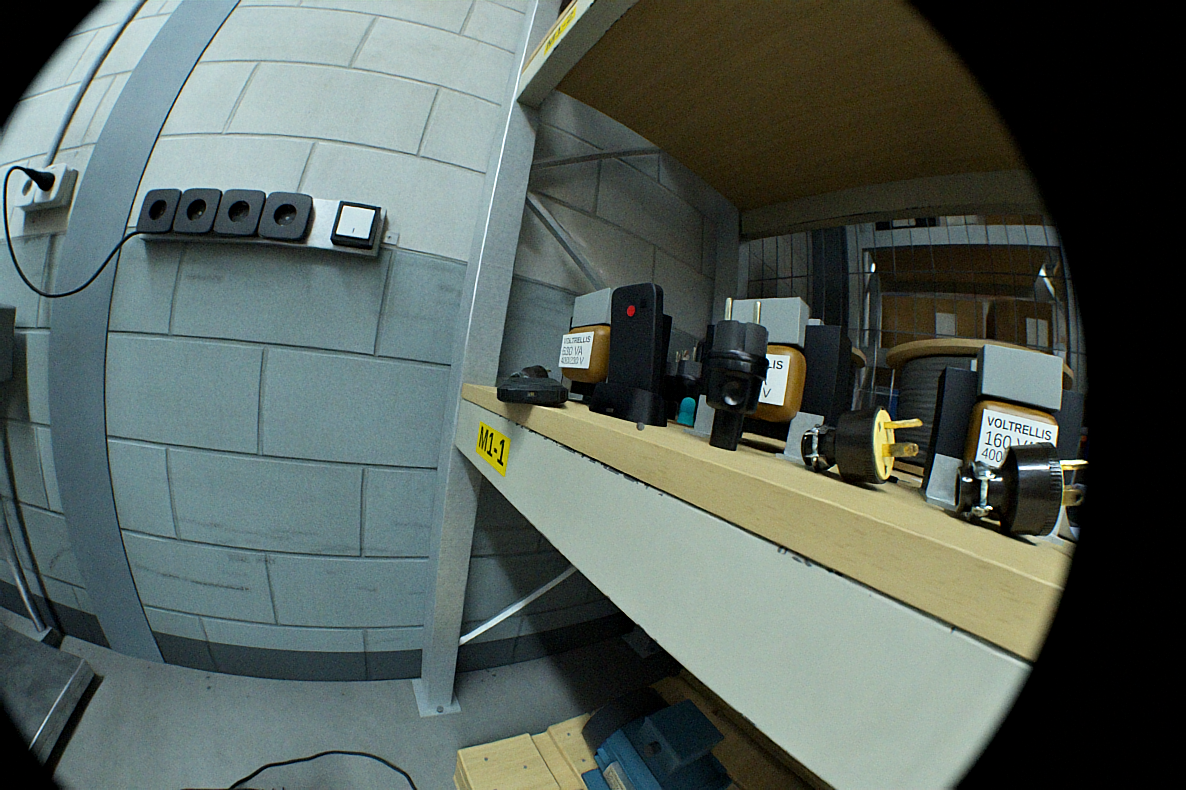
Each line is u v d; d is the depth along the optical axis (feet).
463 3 1.429
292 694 1.779
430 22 1.411
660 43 0.981
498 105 1.771
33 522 0.885
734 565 0.371
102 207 0.900
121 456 1.266
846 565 0.232
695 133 1.615
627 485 0.593
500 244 1.638
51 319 0.867
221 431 1.550
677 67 1.111
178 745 0.907
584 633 2.966
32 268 0.699
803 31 0.530
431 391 2.003
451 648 1.975
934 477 0.302
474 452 1.424
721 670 0.340
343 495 1.900
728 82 1.077
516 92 1.470
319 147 1.445
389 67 1.438
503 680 2.468
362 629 2.081
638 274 2.435
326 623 1.969
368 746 1.559
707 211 2.654
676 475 0.488
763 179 1.795
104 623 1.184
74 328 0.979
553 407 0.969
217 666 1.645
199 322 1.395
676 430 0.869
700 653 0.381
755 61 0.852
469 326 1.662
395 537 2.070
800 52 0.653
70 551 1.069
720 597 0.378
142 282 1.179
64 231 0.790
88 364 1.072
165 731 0.938
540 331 2.202
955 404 0.273
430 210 1.790
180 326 1.347
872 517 0.217
